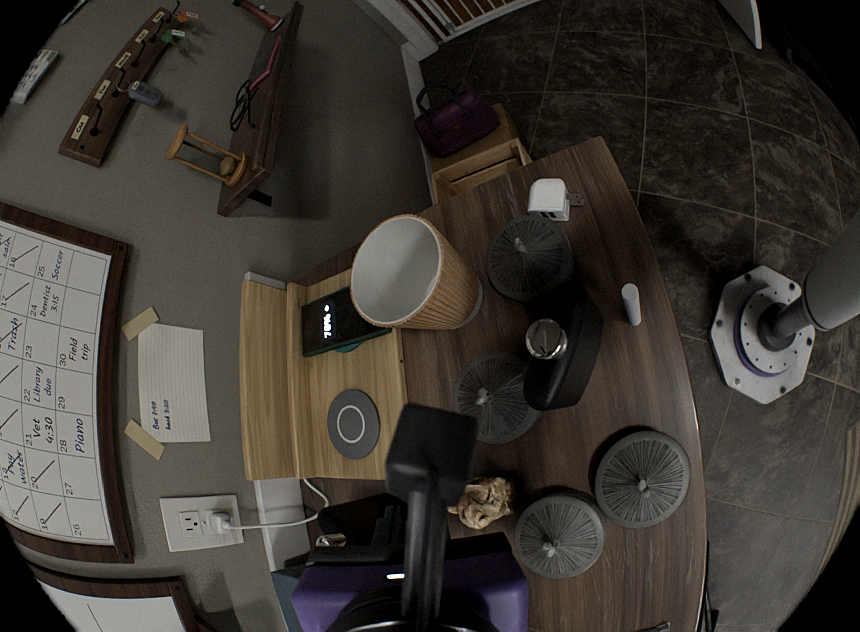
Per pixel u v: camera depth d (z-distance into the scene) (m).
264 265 0.591
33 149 0.223
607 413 0.313
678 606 0.217
